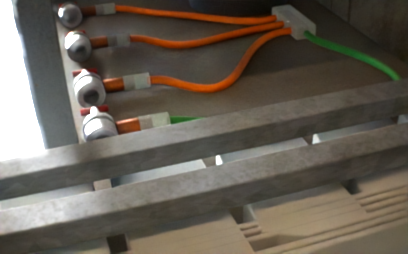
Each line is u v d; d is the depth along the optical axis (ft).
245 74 2.501
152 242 1.244
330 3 3.445
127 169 1.391
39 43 1.522
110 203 1.193
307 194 1.352
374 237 1.246
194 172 1.268
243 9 3.067
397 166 1.421
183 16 3.103
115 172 1.385
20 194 1.340
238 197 1.252
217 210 1.256
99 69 2.633
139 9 3.206
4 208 1.373
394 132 1.358
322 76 2.448
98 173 1.372
